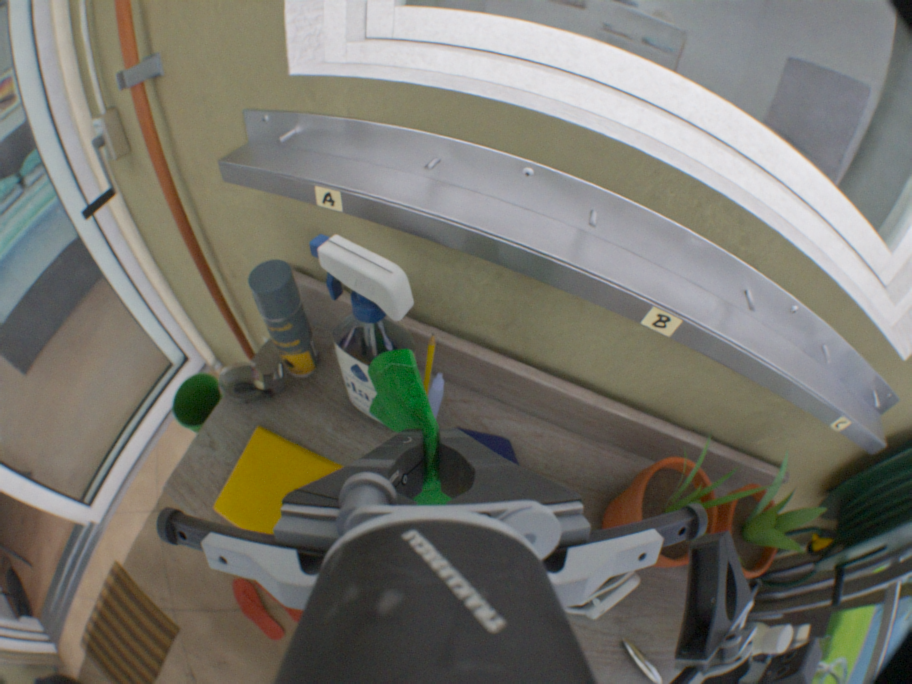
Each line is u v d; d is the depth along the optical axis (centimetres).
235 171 32.0
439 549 5.3
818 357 21.7
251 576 7.2
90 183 56.0
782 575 57.1
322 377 49.5
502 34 24.7
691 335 24.0
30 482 48.0
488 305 40.2
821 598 26.6
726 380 31.3
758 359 21.7
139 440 102.0
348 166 30.9
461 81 25.6
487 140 25.7
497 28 24.4
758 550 26.5
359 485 8.7
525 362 45.1
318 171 30.1
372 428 45.6
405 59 27.2
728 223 20.6
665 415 40.5
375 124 28.0
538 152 24.7
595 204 25.5
